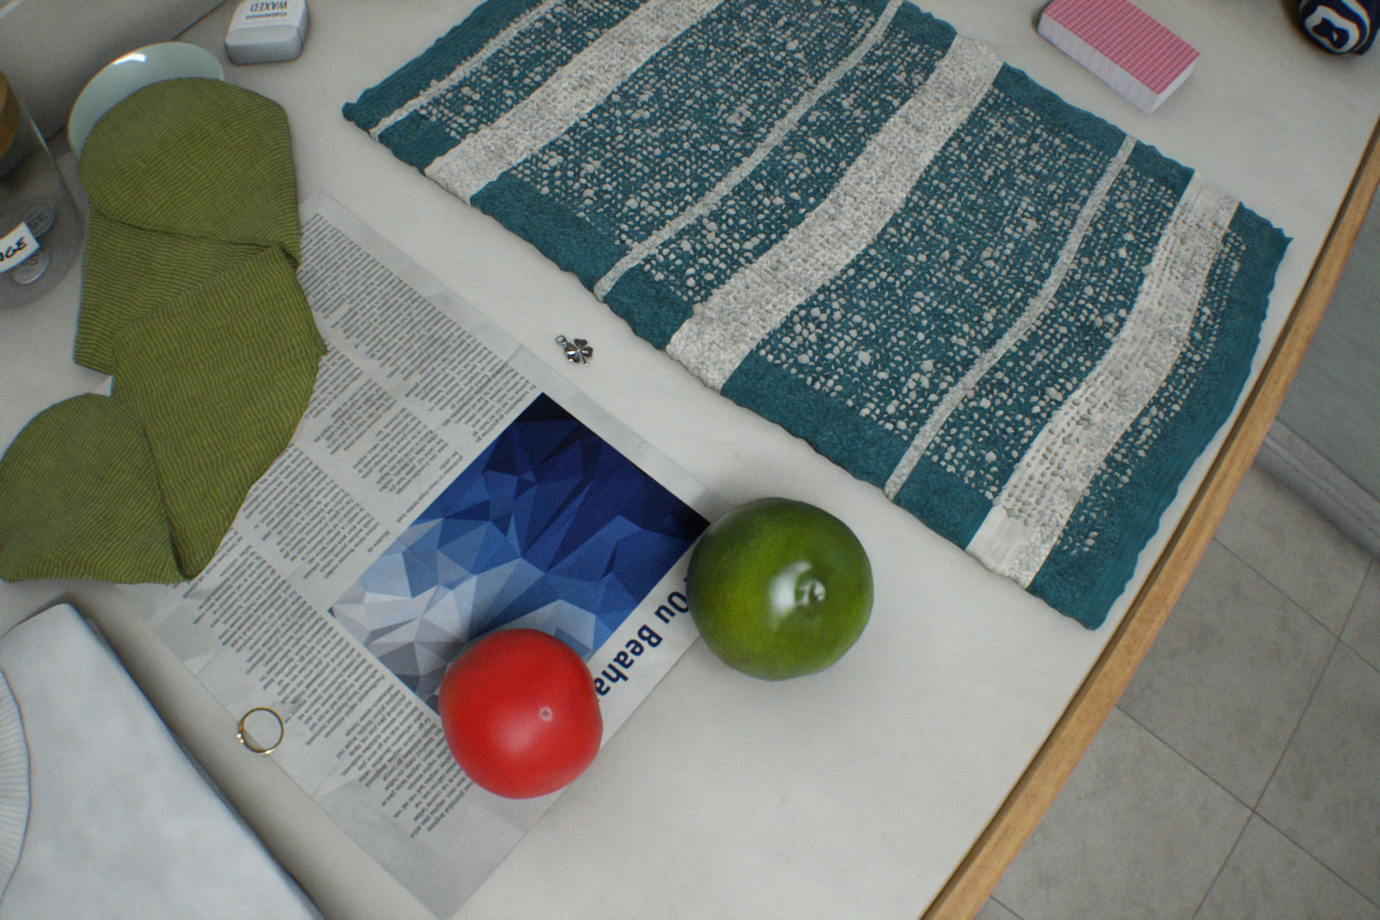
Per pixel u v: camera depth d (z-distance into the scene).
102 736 0.394
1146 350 0.537
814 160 0.574
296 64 0.596
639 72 0.596
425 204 0.554
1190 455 0.509
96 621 0.445
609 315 0.530
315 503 0.477
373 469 0.486
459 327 0.521
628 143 0.573
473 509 0.481
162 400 0.488
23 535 0.448
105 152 0.521
